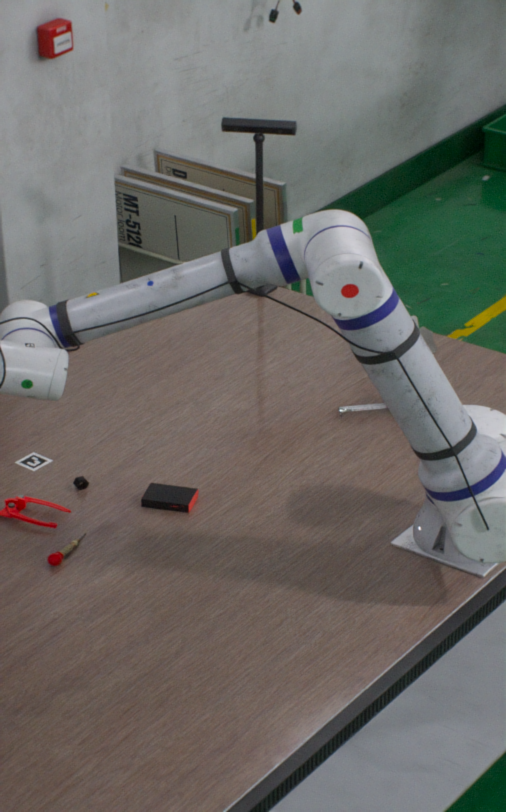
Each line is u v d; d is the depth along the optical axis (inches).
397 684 150.45
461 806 188.49
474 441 149.71
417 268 282.83
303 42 270.34
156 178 240.26
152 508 169.76
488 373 188.69
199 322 197.80
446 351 192.36
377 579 160.75
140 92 246.74
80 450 177.75
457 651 193.48
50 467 175.41
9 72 211.01
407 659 152.14
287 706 147.36
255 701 147.88
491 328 267.62
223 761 142.28
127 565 162.72
